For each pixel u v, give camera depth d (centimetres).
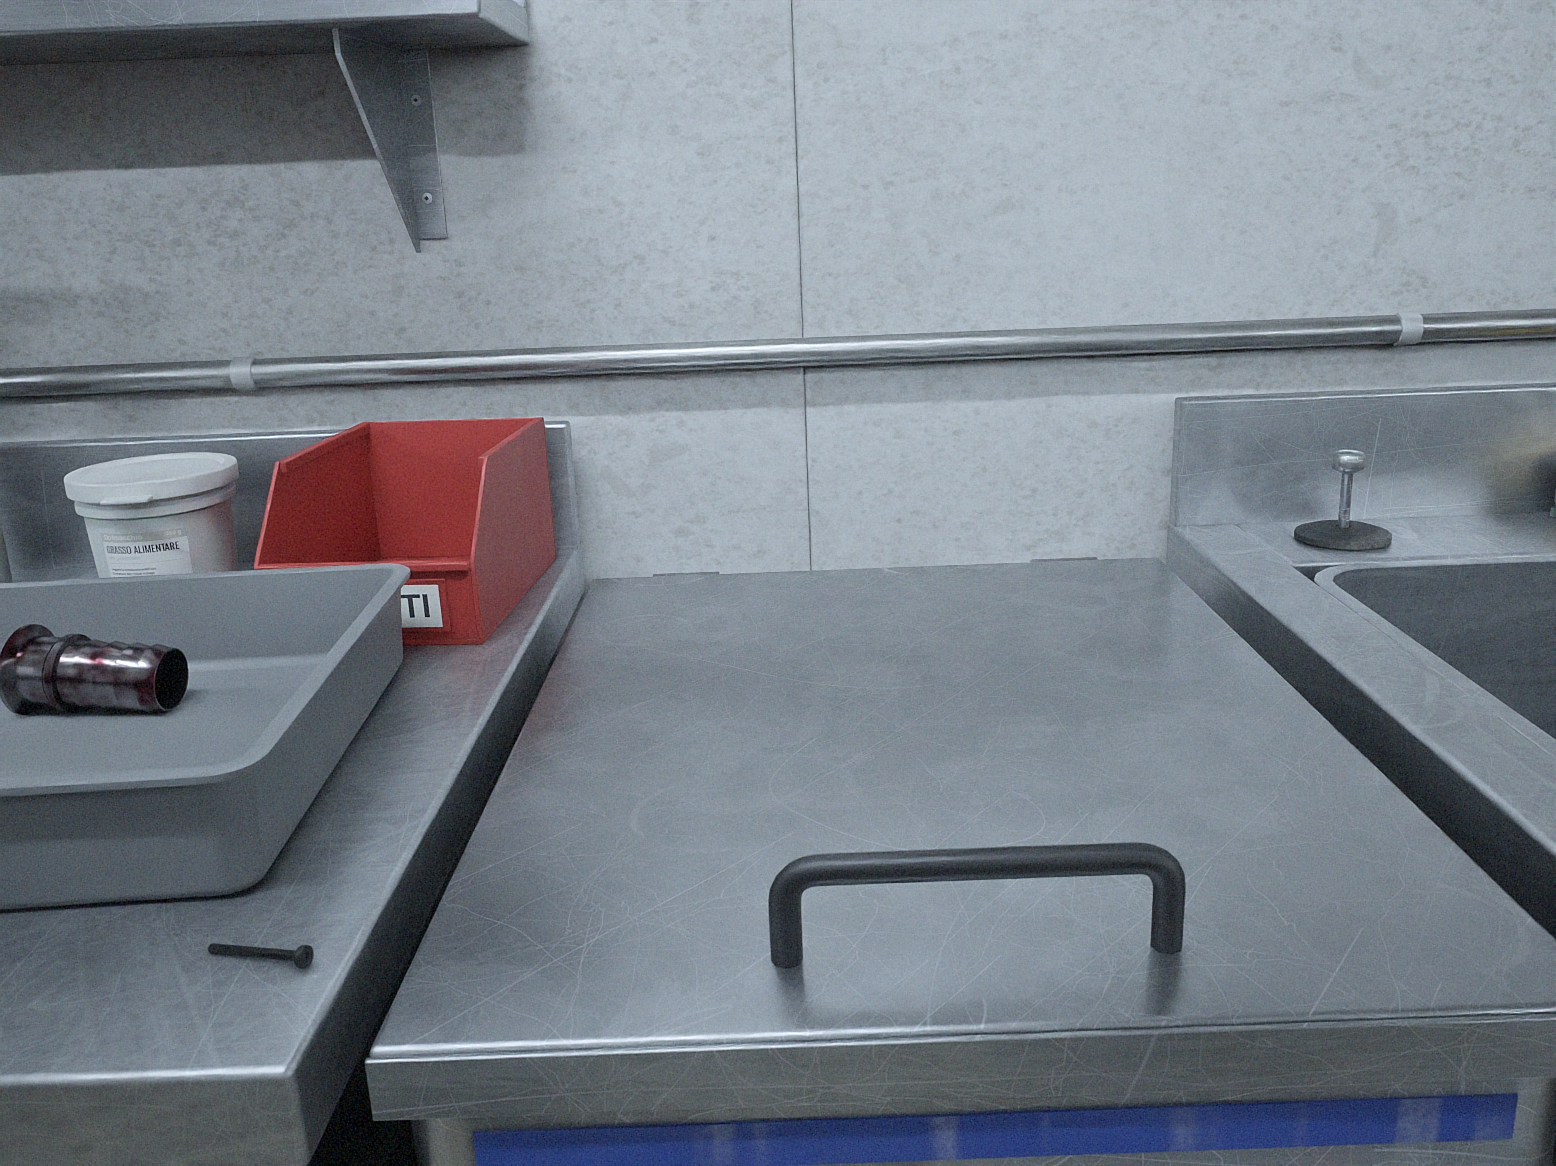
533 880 54.7
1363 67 97.7
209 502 90.7
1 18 80.3
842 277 101.7
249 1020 44.9
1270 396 100.8
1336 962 46.9
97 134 98.3
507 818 60.3
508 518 88.1
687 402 104.4
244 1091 42.4
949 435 105.3
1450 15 96.7
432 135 98.1
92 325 102.3
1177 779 61.6
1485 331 100.8
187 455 96.8
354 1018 48.3
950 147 99.1
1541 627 93.1
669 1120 45.2
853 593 91.7
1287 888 51.9
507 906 52.8
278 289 101.6
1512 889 56.1
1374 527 97.5
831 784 62.5
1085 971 47.0
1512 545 94.8
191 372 100.8
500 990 47.2
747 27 96.6
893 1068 44.0
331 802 61.1
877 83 97.7
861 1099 44.3
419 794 61.6
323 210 100.0
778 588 93.6
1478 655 93.6
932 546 107.9
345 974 47.7
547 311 102.3
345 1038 47.3
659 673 77.9
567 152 98.9
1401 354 103.8
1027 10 96.4
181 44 88.3
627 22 96.4
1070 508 107.1
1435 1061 44.1
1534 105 98.6
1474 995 44.7
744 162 99.3
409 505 100.4
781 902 47.1
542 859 56.4
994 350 100.9
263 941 49.7
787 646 81.6
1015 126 98.7
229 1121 42.7
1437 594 92.3
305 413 104.4
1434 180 100.0
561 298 102.0
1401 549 94.8
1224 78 97.8
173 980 47.4
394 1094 44.1
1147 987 45.9
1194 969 46.8
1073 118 98.6
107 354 102.9
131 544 89.0
